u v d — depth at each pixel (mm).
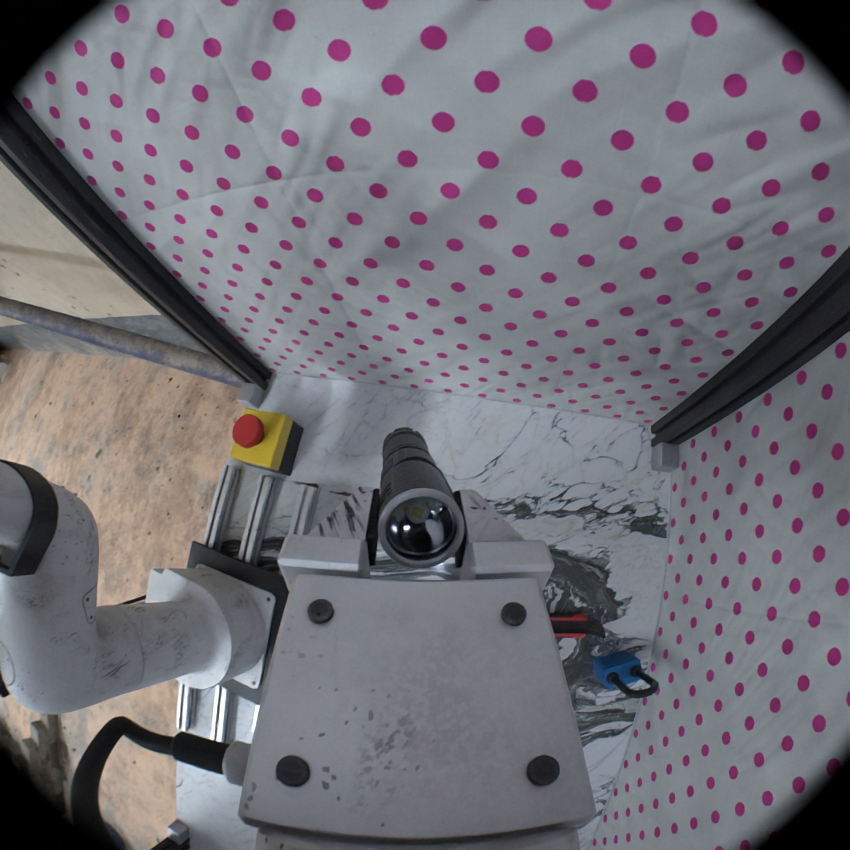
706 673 213
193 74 105
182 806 280
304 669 61
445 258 231
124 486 1309
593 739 292
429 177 169
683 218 147
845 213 89
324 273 267
